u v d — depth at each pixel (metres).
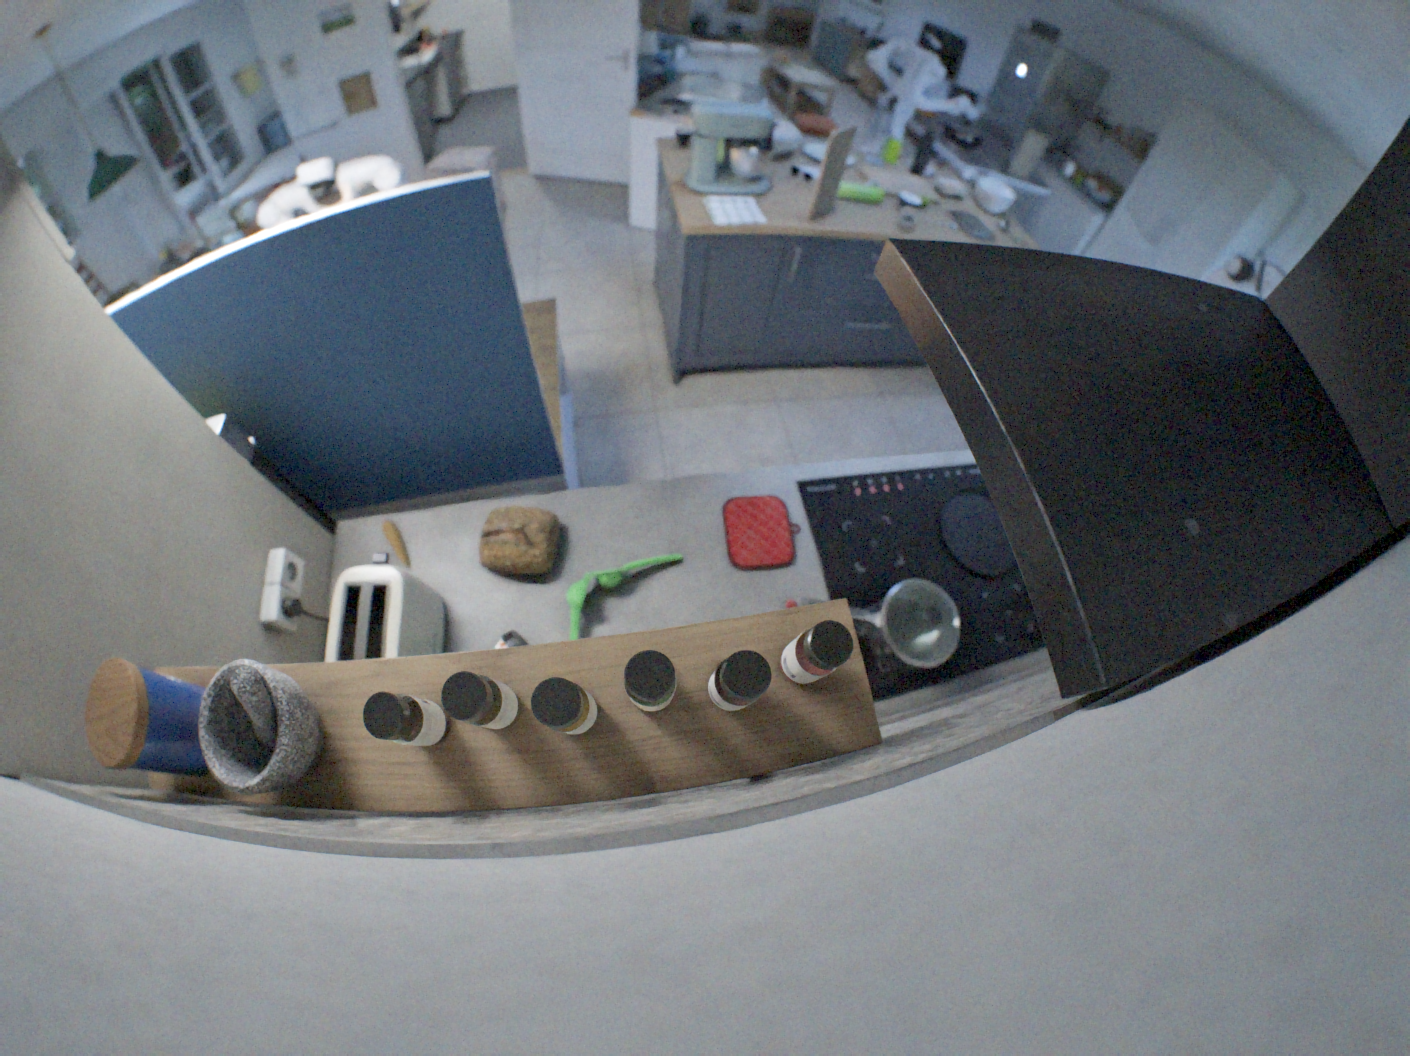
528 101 2.722
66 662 0.253
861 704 0.473
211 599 0.550
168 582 0.458
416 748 0.411
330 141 2.493
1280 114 1.042
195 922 0.071
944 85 4.097
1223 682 0.164
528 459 1.228
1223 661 0.206
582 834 0.248
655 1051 0.054
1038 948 0.056
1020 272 0.369
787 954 0.087
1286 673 0.115
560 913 0.135
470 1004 0.069
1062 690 0.298
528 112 2.807
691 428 2.301
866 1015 0.055
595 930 0.118
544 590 0.983
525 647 0.469
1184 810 0.076
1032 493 0.322
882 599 0.983
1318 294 0.183
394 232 0.595
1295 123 0.973
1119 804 0.103
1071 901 0.067
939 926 0.080
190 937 0.061
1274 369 0.230
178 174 3.590
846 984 0.068
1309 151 0.980
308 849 0.213
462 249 0.665
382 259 0.629
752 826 0.254
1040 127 2.762
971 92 3.554
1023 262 0.370
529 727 0.435
